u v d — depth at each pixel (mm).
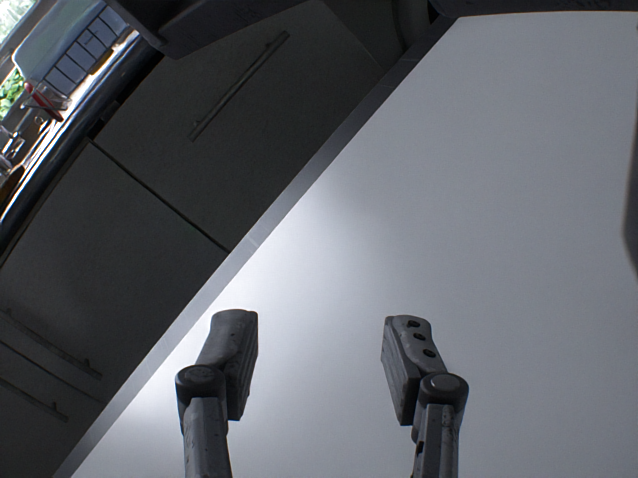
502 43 297
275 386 253
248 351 134
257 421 245
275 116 914
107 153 823
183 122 845
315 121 951
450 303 213
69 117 797
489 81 284
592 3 94
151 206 865
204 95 847
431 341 140
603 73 223
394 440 189
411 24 981
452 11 132
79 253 829
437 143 283
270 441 231
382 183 295
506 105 261
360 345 233
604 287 166
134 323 912
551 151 221
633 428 128
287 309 284
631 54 215
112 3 242
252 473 225
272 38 865
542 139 230
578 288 174
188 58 814
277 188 959
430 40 365
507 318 189
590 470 130
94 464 320
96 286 860
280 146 936
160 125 829
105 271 860
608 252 173
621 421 133
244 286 326
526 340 177
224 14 206
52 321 838
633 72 209
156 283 910
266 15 194
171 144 848
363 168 316
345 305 256
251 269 333
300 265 300
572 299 173
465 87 296
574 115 223
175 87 820
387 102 345
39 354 842
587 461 133
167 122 833
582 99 225
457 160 263
